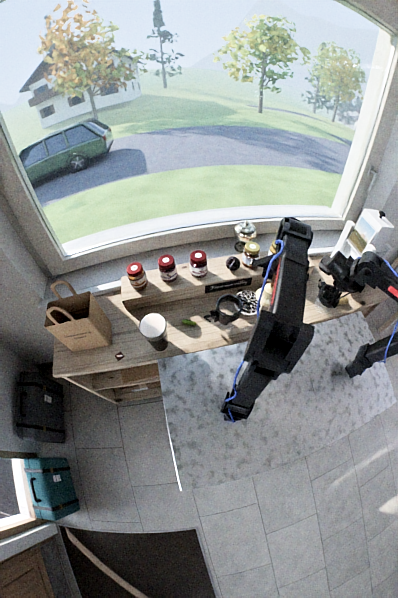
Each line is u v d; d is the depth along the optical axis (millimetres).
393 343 430
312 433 572
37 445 1175
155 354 797
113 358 793
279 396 654
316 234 1088
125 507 1015
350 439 1143
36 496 747
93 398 1449
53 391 1314
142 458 1224
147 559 768
